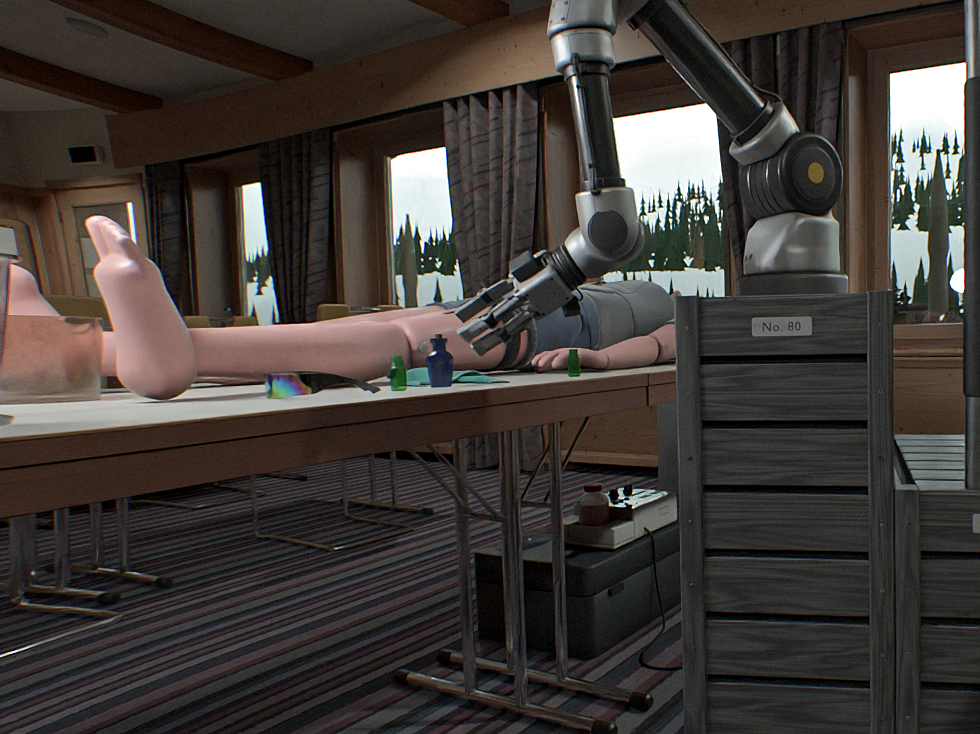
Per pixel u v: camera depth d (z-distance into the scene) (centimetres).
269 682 183.1
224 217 636.2
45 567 280.4
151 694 179.5
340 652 201.6
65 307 213.8
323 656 198.8
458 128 470.8
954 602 90.5
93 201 669.7
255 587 255.1
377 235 564.0
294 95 522.1
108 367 118.4
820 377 90.6
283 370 113.9
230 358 106.5
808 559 92.5
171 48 516.7
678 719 165.2
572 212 476.9
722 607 94.3
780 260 115.3
